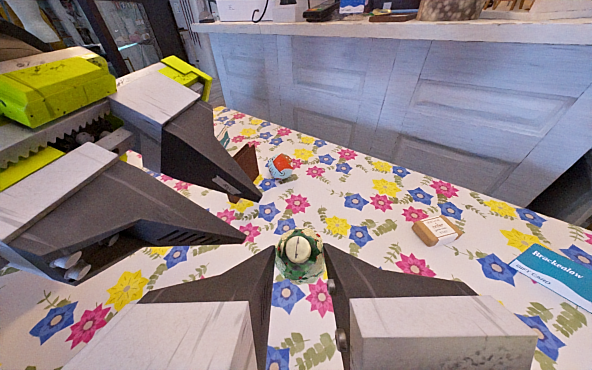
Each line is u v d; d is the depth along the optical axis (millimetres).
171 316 55
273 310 275
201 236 92
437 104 640
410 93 668
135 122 98
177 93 113
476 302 52
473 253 322
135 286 308
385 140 805
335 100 851
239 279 74
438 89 621
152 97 103
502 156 605
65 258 61
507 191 642
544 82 484
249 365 55
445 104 625
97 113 90
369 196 427
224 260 333
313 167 512
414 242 342
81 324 273
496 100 553
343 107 845
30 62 73
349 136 908
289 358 237
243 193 118
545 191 704
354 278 69
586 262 304
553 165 547
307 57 828
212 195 451
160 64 141
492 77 533
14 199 56
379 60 674
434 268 307
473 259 315
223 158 111
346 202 417
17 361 246
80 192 66
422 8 552
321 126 969
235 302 58
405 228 363
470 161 666
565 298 269
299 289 294
